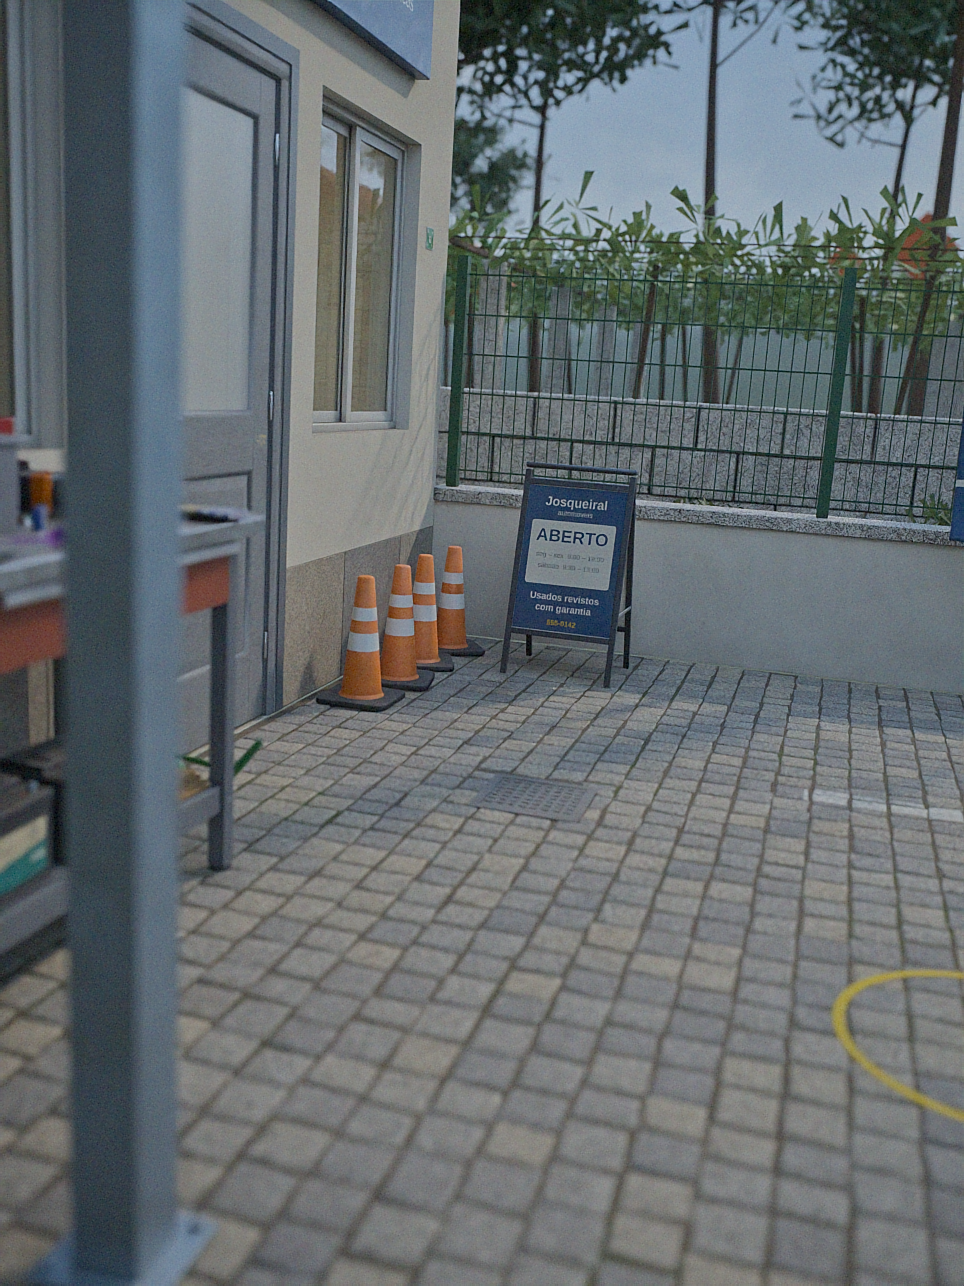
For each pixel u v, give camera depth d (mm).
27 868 2211
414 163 5014
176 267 1376
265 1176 1812
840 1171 1907
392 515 5165
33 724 2947
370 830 3226
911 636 5185
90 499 1373
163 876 1509
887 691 5140
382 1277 1622
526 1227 1743
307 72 3934
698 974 2525
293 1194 1782
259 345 3869
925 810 3643
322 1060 2129
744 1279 1658
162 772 1477
